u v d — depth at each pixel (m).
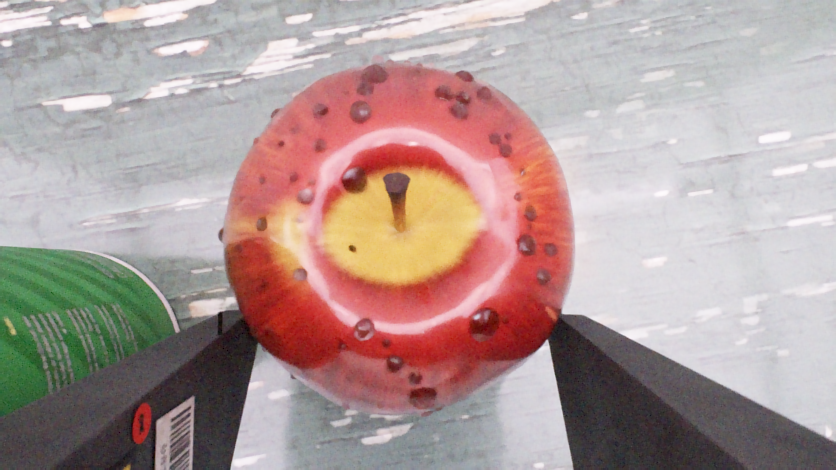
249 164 0.109
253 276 0.102
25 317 0.101
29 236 0.163
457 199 0.102
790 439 0.065
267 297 0.100
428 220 0.109
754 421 0.070
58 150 0.165
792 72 0.171
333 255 0.098
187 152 0.165
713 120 0.169
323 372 0.101
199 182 0.165
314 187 0.098
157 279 0.163
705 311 0.166
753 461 0.059
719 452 0.062
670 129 0.169
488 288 0.096
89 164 0.165
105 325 0.124
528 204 0.101
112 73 0.166
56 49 0.167
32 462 0.057
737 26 0.171
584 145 0.168
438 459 0.161
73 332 0.112
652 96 0.169
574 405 0.114
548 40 0.170
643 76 0.170
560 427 0.163
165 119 0.166
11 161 0.164
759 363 0.165
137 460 0.073
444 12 0.170
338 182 0.100
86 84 0.166
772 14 0.172
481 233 0.099
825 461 0.060
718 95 0.170
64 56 0.166
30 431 0.064
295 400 0.162
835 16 0.172
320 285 0.096
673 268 0.166
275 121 0.111
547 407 0.163
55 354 0.104
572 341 0.116
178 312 0.163
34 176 0.164
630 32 0.170
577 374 0.112
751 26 0.171
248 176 0.107
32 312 0.104
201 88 0.167
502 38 0.169
